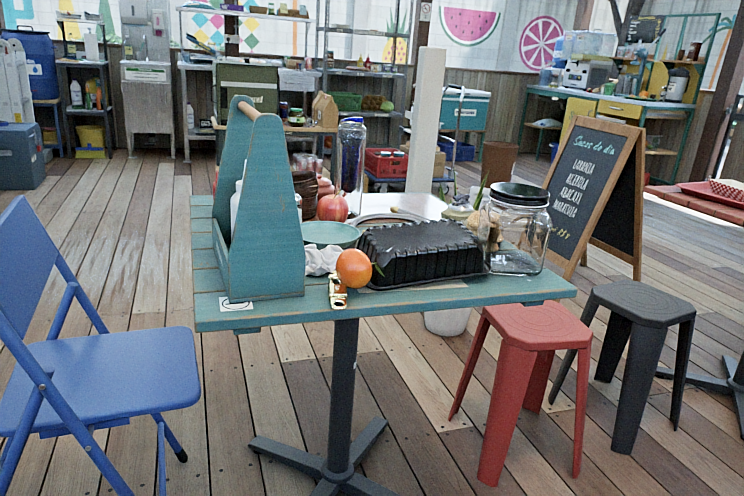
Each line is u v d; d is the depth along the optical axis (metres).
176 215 3.525
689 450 1.707
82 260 2.748
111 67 5.082
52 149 5.092
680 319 1.607
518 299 0.972
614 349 1.974
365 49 10.180
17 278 0.919
